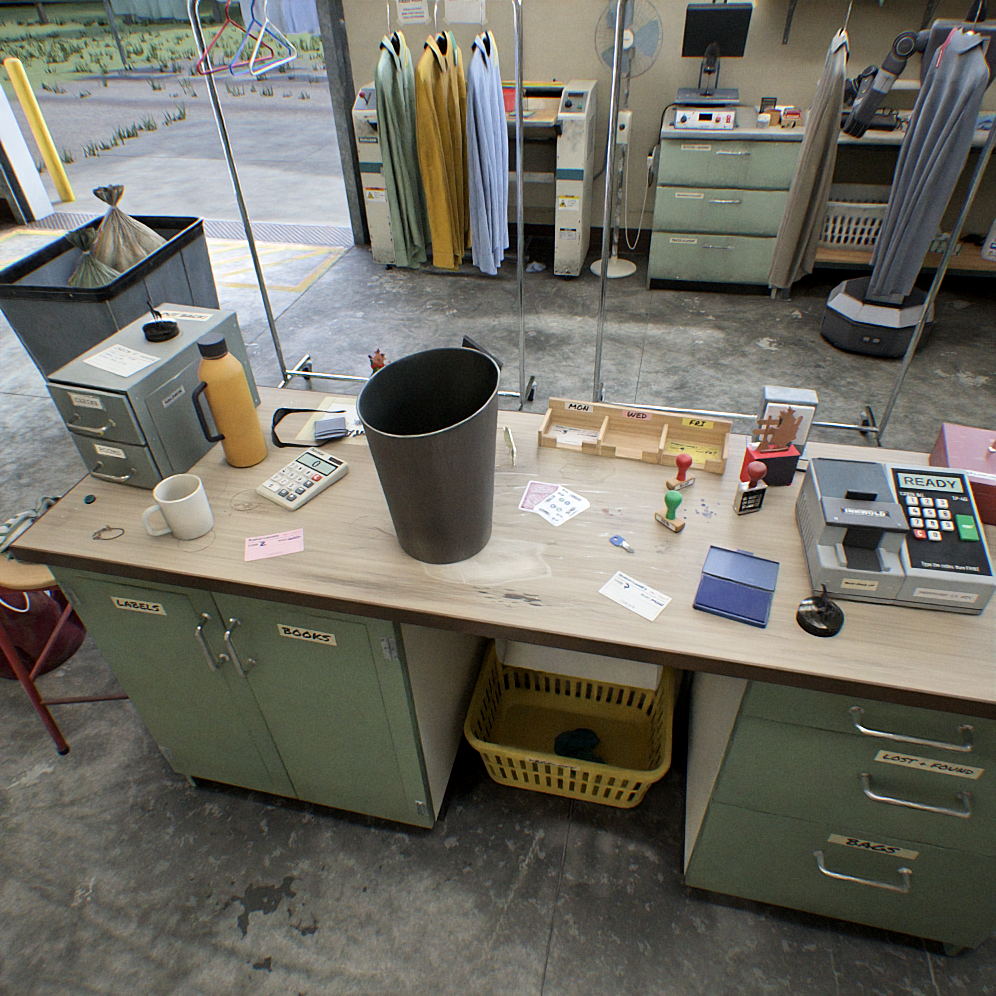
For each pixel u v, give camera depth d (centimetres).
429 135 231.2
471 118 222.8
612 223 461.4
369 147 411.9
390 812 166.4
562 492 133.5
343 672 132.2
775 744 116.8
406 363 115.2
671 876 167.2
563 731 197.2
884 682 99.1
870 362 350.7
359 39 426.9
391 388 114.7
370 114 400.2
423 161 236.1
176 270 320.2
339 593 115.2
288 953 157.0
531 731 197.4
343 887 167.4
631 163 436.2
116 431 128.8
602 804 181.1
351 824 179.0
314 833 177.5
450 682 165.8
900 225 231.0
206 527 126.6
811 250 234.5
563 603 112.1
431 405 121.4
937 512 111.5
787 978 150.6
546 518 127.9
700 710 165.3
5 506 282.3
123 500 135.6
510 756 168.1
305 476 136.5
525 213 470.1
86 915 164.3
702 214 388.4
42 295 279.4
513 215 472.7
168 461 135.8
